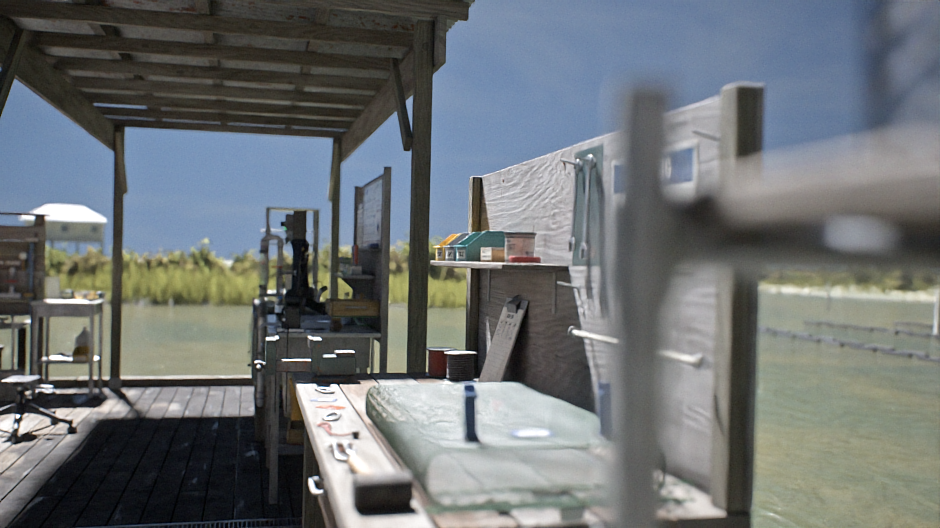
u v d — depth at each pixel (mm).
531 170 2722
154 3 4966
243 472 5295
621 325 451
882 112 414
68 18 4572
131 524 4240
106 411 7208
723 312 1538
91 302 7846
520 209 2825
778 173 378
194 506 4560
